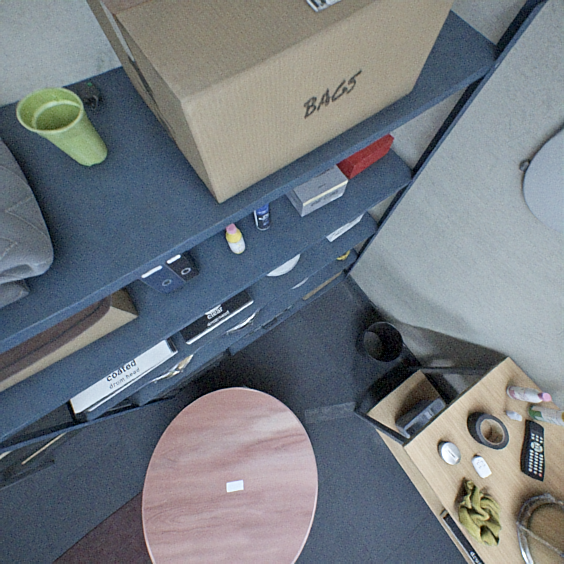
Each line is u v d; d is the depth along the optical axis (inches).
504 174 30.69
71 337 23.36
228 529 51.68
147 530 51.57
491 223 34.94
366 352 68.44
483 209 34.81
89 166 20.26
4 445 31.75
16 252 15.25
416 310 61.31
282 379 75.68
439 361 65.09
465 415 41.30
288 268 49.22
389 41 17.05
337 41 14.64
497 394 42.35
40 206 19.11
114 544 63.99
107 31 17.80
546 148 26.05
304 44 13.58
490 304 42.30
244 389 59.35
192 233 18.70
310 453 55.70
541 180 27.59
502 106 27.75
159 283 29.79
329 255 51.01
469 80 24.42
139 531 64.63
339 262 66.79
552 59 23.75
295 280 49.32
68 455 69.32
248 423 57.24
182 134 15.88
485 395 42.26
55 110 18.79
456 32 25.48
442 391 72.14
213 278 33.42
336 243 51.83
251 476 54.27
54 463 68.83
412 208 45.10
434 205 40.91
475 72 24.02
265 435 56.58
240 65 12.77
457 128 32.22
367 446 70.83
